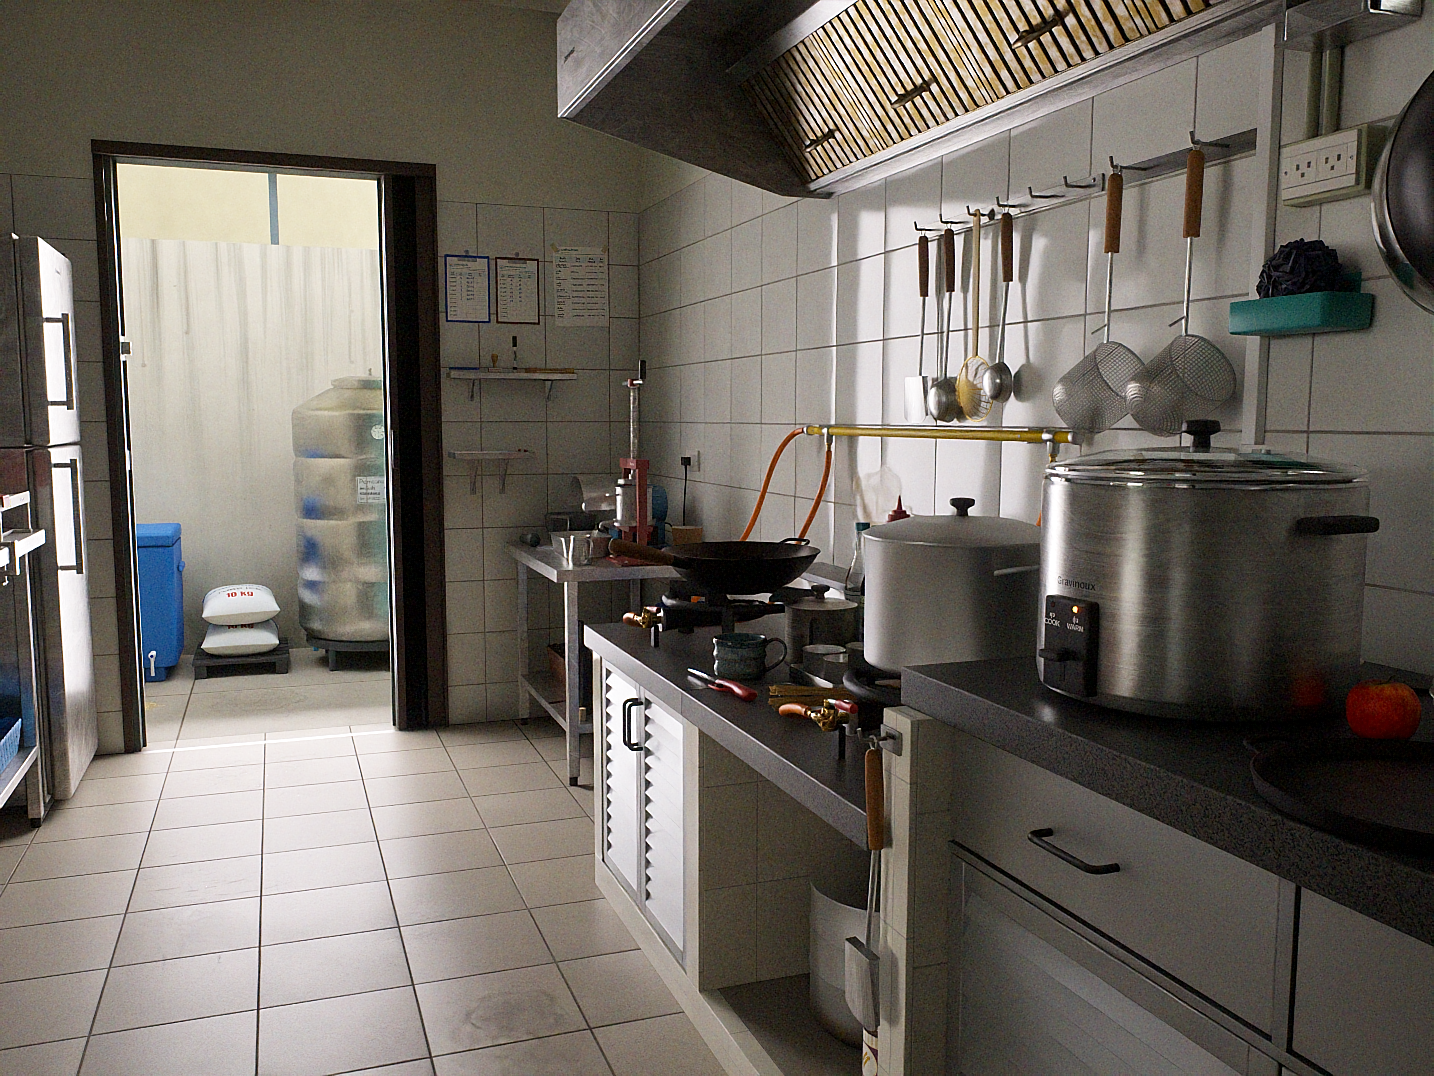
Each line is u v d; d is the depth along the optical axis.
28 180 3.896
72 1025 2.308
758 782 2.275
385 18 4.220
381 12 4.213
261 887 2.987
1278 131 1.686
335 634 5.457
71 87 3.911
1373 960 0.919
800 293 3.234
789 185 3.001
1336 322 1.531
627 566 3.771
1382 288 1.544
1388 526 1.548
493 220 4.421
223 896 2.928
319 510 5.408
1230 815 1.014
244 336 5.823
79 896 2.927
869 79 2.479
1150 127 1.936
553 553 4.126
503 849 3.250
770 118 2.916
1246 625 1.196
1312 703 1.216
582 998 2.418
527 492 4.569
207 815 3.522
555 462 4.595
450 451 4.446
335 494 5.373
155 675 5.279
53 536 3.451
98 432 4.042
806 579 2.936
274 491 5.944
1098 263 2.069
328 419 5.340
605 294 4.591
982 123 2.302
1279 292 1.612
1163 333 1.926
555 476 4.600
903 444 2.734
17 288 3.365
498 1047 2.230
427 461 4.423
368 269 5.989
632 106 2.843
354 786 3.800
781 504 3.407
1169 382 1.728
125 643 4.130
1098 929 1.242
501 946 2.655
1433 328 1.478
